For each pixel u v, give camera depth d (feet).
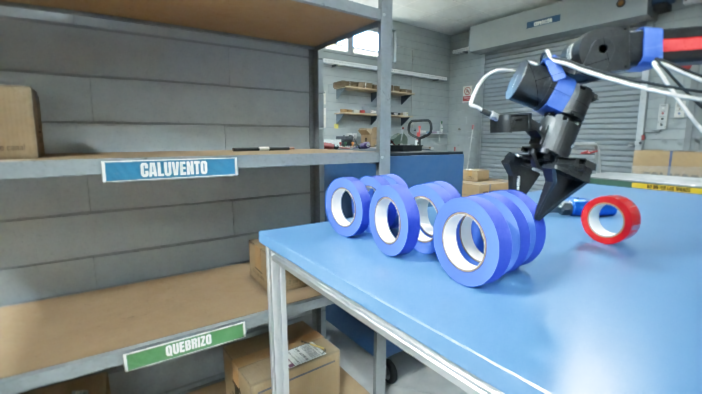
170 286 3.524
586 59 1.608
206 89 3.837
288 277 3.445
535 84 1.670
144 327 2.737
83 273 3.394
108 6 2.965
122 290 3.407
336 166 5.052
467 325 1.289
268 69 4.200
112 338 2.570
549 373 1.012
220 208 4.088
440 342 1.238
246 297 3.303
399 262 1.962
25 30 2.921
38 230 3.153
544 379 0.987
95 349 2.425
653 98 14.608
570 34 16.473
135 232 3.617
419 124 22.172
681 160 9.393
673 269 1.832
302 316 4.916
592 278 1.724
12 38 2.879
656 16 14.116
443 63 22.718
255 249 3.598
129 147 3.494
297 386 3.538
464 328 1.268
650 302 1.453
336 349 3.809
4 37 2.848
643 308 1.401
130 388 3.759
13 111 2.142
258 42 4.090
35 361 2.261
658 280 1.687
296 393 3.541
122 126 3.436
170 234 3.814
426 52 21.755
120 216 3.522
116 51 3.325
